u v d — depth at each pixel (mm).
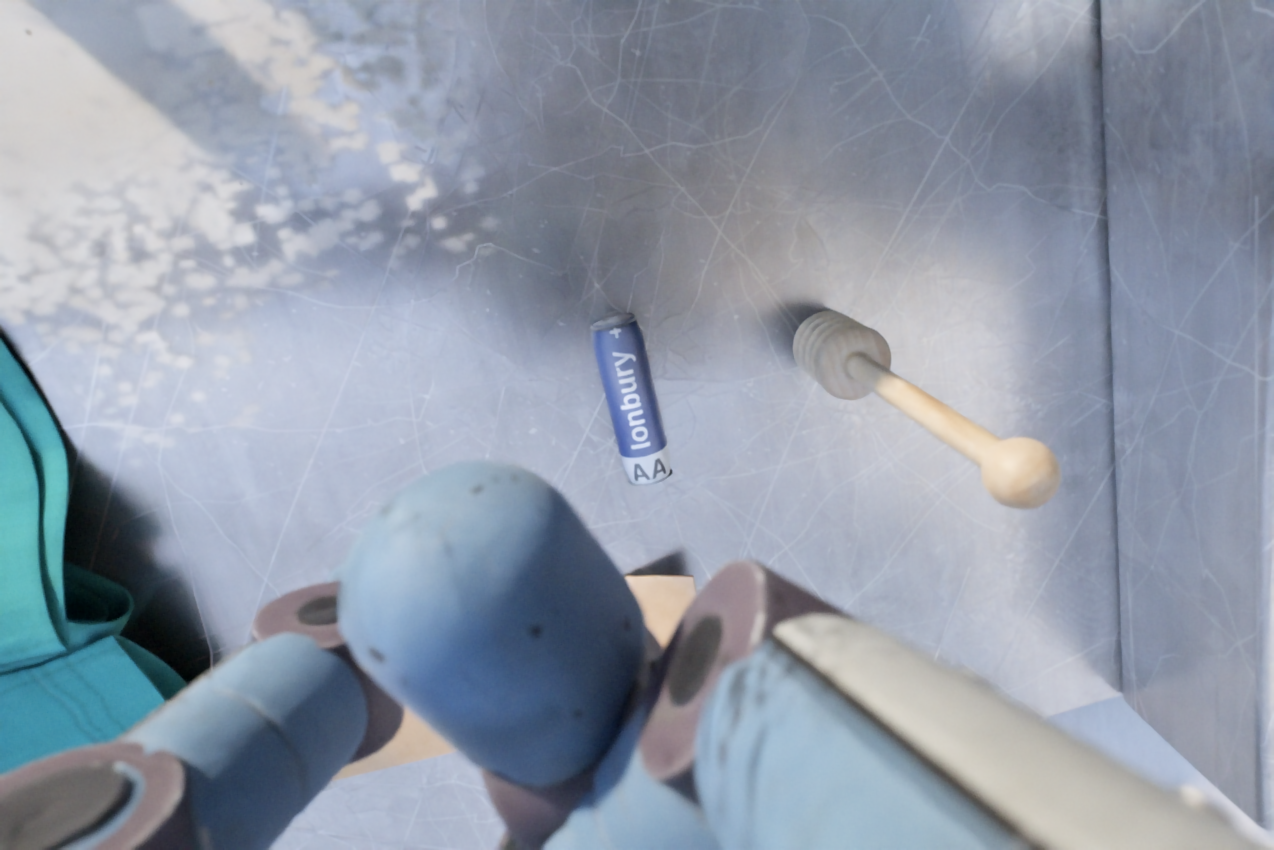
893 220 228
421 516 60
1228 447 209
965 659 278
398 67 198
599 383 230
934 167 225
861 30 211
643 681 70
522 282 219
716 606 63
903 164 223
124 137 195
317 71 196
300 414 221
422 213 210
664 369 232
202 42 191
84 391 212
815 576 260
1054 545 269
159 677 227
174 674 228
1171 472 234
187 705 77
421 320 218
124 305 207
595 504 242
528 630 59
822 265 229
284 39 194
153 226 201
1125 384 245
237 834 72
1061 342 247
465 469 65
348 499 230
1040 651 282
